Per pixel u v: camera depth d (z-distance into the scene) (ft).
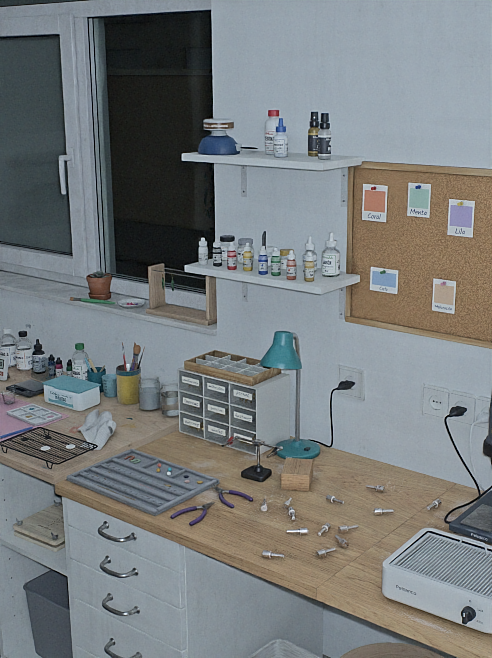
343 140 7.768
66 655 8.940
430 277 7.488
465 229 7.203
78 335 10.477
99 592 7.824
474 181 7.075
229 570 7.625
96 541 7.696
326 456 8.235
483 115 6.963
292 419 8.775
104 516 7.556
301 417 8.701
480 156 7.047
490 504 7.149
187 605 7.259
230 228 8.743
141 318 9.699
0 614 9.173
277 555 6.508
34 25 10.413
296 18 7.796
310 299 8.339
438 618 5.806
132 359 9.354
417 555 6.089
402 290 7.676
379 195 7.613
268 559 6.519
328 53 7.677
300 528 6.846
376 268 7.784
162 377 9.766
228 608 7.702
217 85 8.472
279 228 8.384
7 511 9.028
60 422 9.080
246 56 8.200
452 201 7.222
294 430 8.789
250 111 8.303
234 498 7.447
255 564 6.464
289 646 8.116
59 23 10.156
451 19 6.957
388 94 7.416
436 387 7.688
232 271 8.084
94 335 10.304
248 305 8.810
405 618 5.809
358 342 8.115
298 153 8.014
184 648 7.332
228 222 8.742
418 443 7.953
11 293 11.086
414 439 7.970
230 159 7.763
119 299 10.339
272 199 8.362
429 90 7.190
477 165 7.078
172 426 8.995
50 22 10.241
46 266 11.201
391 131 7.471
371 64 7.453
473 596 5.594
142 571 7.404
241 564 6.552
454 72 7.032
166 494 7.497
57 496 9.511
